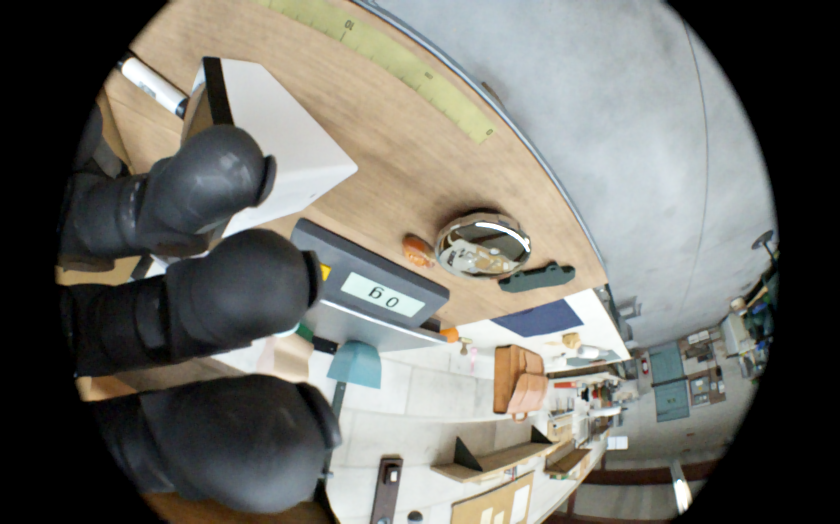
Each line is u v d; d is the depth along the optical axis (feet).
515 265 0.525
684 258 3.721
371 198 0.559
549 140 2.674
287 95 0.317
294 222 0.686
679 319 7.102
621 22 0.969
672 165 2.131
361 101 0.343
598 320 1.671
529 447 3.411
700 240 3.035
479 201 0.517
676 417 7.678
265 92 0.275
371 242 0.726
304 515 1.084
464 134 0.379
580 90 1.920
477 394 3.470
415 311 0.915
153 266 1.332
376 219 0.627
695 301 5.385
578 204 3.503
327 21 0.212
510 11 1.372
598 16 1.049
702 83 0.888
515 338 2.337
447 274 0.830
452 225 0.475
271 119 0.288
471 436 3.029
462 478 1.975
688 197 2.406
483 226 0.441
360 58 0.272
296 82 0.305
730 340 5.471
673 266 4.116
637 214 3.235
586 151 2.621
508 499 2.790
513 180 0.447
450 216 0.576
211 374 1.449
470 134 0.376
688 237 3.138
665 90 1.332
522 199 0.486
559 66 1.763
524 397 2.208
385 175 0.492
